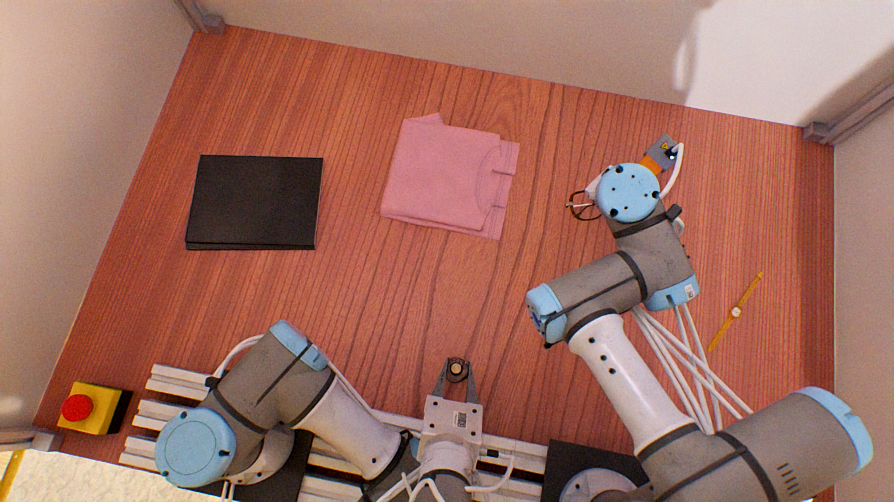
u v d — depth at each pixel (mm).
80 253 907
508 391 896
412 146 1010
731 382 903
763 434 447
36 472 1670
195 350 911
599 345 526
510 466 649
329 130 1034
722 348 920
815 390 471
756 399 896
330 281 948
